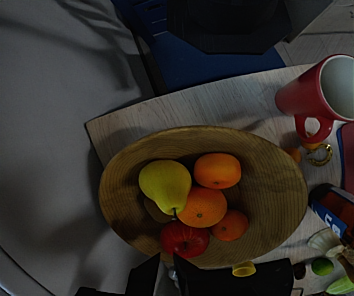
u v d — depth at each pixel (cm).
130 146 17.4
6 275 7.1
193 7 15.2
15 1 12.5
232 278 25.8
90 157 27.9
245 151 19.0
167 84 50.7
